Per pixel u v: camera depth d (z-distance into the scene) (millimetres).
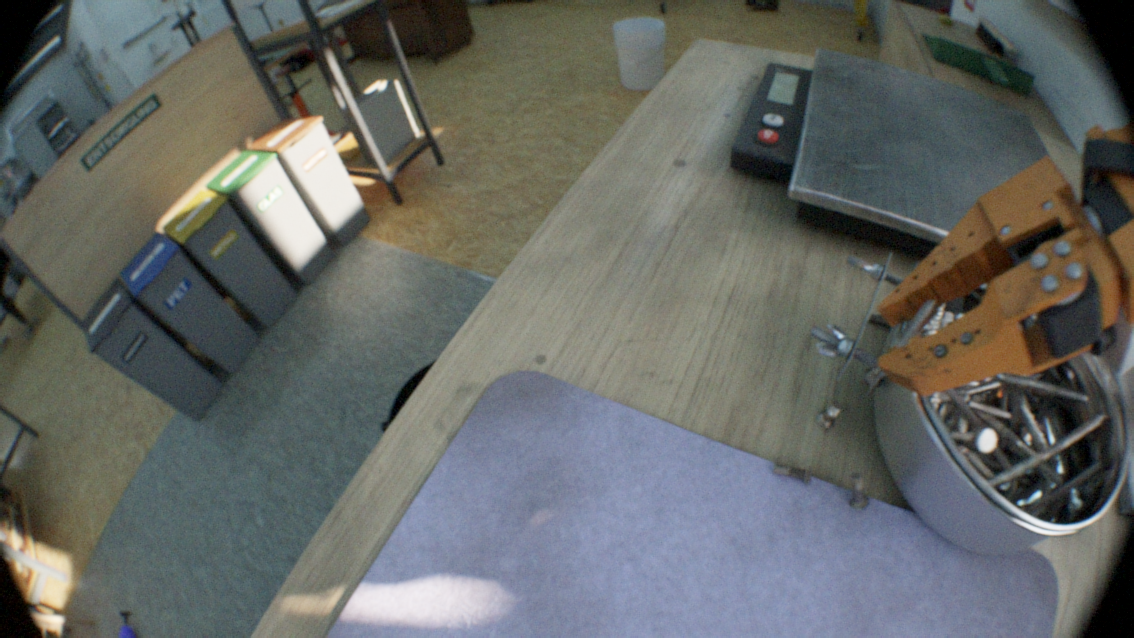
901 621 143
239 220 1399
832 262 281
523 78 2749
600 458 225
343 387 1420
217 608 975
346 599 199
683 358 257
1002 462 155
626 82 2378
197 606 977
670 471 214
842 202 260
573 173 1930
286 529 1127
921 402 150
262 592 1007
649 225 331
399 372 1419
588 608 180
